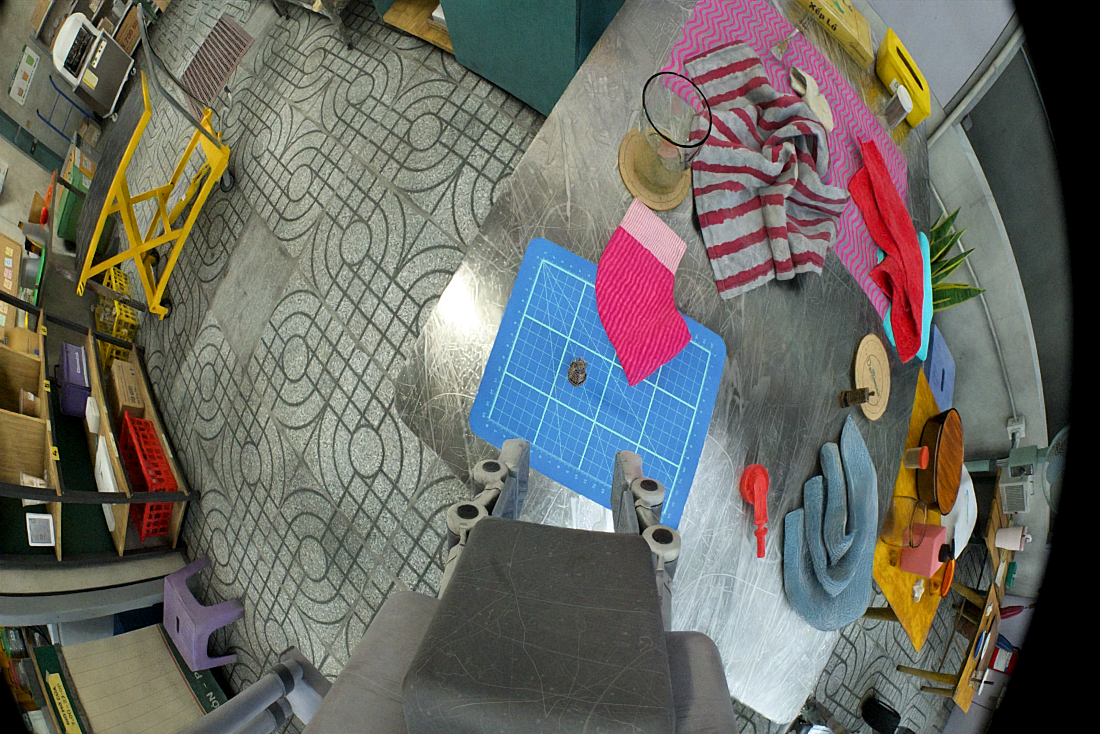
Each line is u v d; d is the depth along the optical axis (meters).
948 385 0.607
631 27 0.446
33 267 0.634
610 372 0.382
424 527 1.107
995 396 0.429
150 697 0.611
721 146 0.381
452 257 1.220
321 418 1.198
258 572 1.145
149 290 1.219
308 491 1.167
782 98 0.340
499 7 0.891
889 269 0.316
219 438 1.246
